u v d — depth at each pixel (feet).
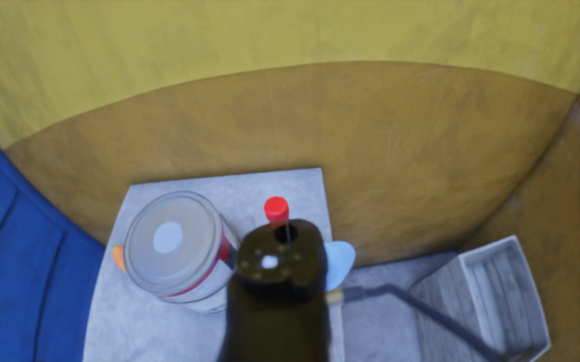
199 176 1.755
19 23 0.527
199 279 0.737
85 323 2.233
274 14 0.907
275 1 0.858
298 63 1.110
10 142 1.189
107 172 1.656
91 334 0.911
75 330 1.976
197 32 0.936
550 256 1.500
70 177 1.673
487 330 1.995
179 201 0.964
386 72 1.146
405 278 3.576
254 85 1.197
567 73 0.893
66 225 2.274
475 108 1.301
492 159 1.732
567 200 1.320
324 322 0.355
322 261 0.427
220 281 0.864
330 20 0.935
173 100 1.220
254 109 1.318
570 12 0.514
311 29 0.971
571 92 1.013
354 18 0.923
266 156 1.622
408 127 1.452
